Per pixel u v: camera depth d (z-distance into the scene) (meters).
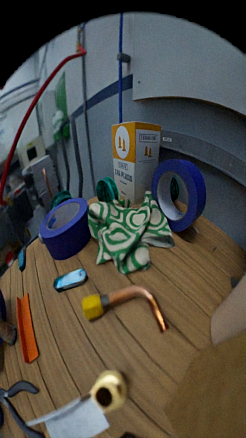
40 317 0.129
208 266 0.191
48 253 0.199
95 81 0.236
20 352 0.092
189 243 0.222
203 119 0.164
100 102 0.302
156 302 0.142
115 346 0.123
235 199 0.208
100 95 0.278
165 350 0.122
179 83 0.121
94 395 0.060
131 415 0.081
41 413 0.058
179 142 0.223
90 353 0.116
